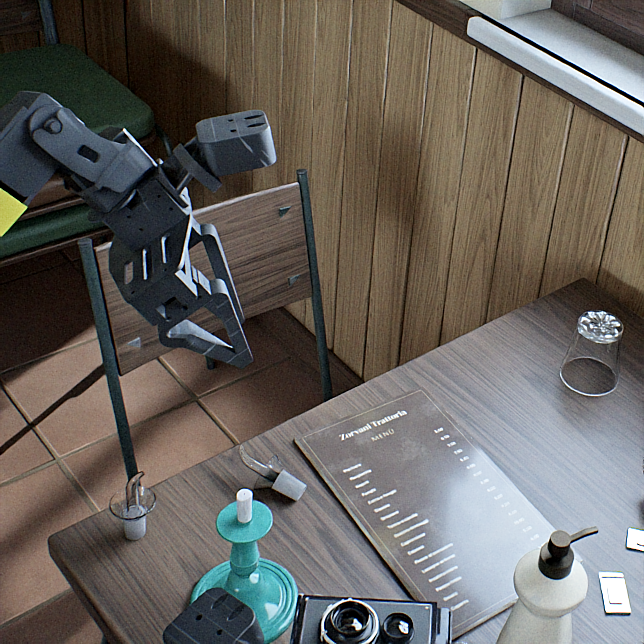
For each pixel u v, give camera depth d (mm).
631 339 1457
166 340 702
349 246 2125
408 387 1311
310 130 2104
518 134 1661
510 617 983
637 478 1238
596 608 1077
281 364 2407
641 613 1080
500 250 1779
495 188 1741
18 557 1886
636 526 1176
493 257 1800
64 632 1777
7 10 2198
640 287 1567
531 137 1641
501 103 1668
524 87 1620
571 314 1485
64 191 1947
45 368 2287
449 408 1290
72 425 2164
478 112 1715
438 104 1783
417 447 1217
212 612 671
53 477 2046
